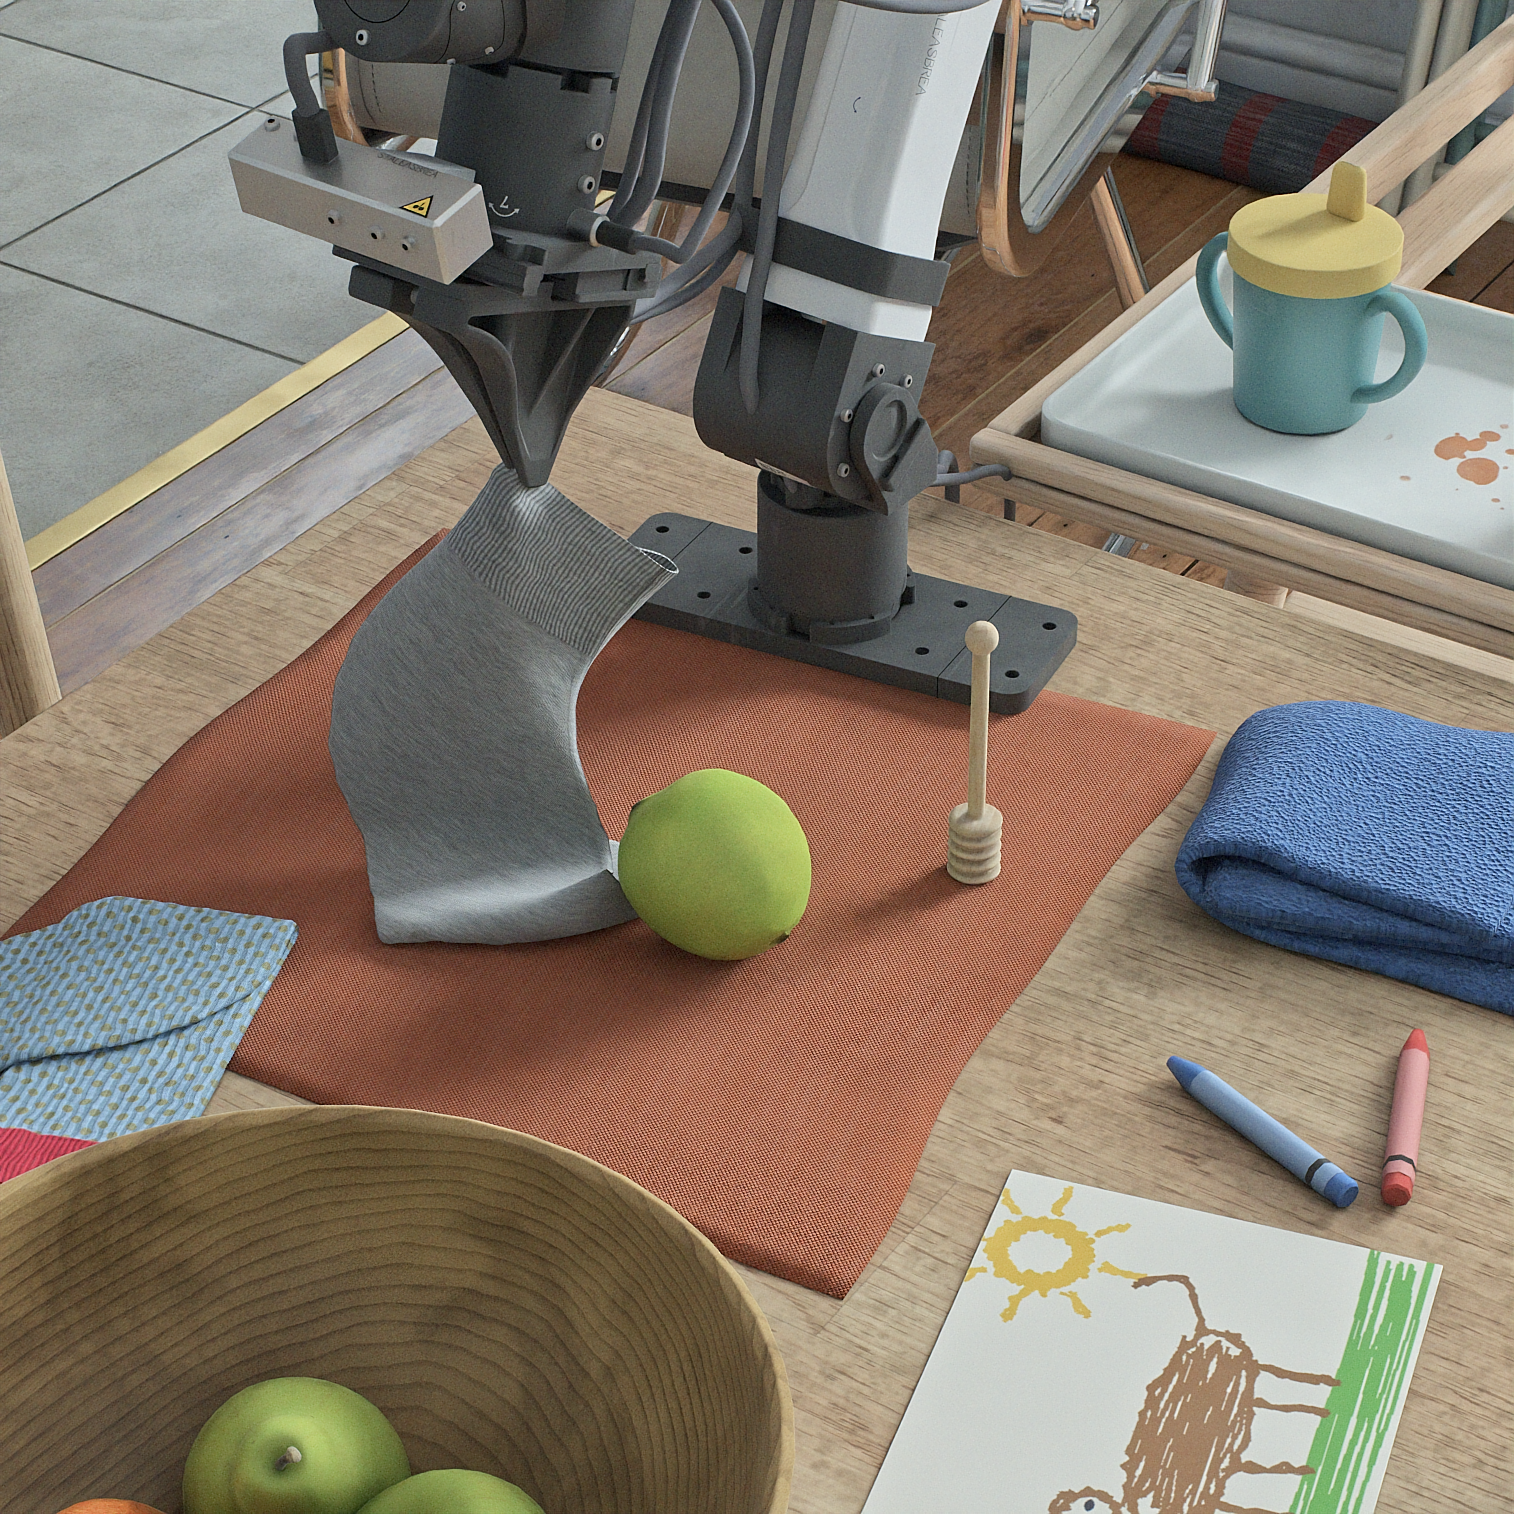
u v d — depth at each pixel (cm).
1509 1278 119.1
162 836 139.7
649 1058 128.6
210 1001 130.1
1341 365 162.1
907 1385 115.2
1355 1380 115.1
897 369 143.0
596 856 137.4
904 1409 114.3
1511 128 195.6
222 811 141.1
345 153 117.0
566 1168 107.4
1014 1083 127.5
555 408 129.5
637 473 162.6
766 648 150.0
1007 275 251.9
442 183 115.2
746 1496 99.9
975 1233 121.1
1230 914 133.2
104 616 292.7
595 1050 129.0
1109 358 167.5
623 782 142.6
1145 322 169.7
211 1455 103.3
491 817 137.6
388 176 115.8
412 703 134.9
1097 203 297.6
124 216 352.6
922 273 141.7
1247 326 162.6
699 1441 103.8
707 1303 103.9
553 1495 106.9
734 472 162.6
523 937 133.2
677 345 330.3
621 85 254.7
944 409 320.3
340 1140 109.4
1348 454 163.0
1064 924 134.9
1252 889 133.4
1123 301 302.8
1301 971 132.6
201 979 131.1
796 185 141.4
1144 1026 130.0
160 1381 109.1
